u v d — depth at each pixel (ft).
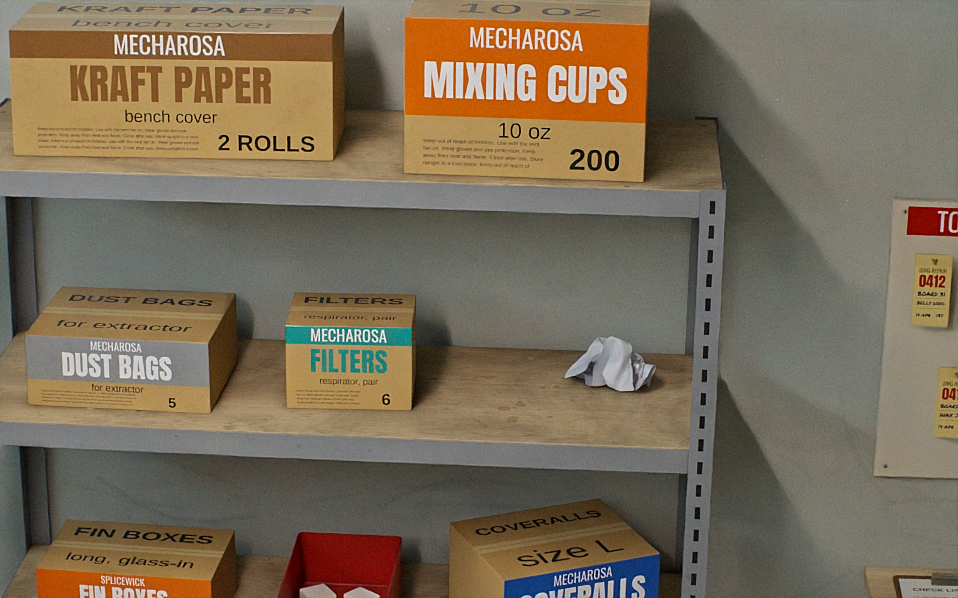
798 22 12.386
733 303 12.934
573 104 11.289
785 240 12.791
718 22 12.420
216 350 12.168
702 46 12.470
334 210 12.929
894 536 13.325
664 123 12.445
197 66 11.545
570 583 12.370
